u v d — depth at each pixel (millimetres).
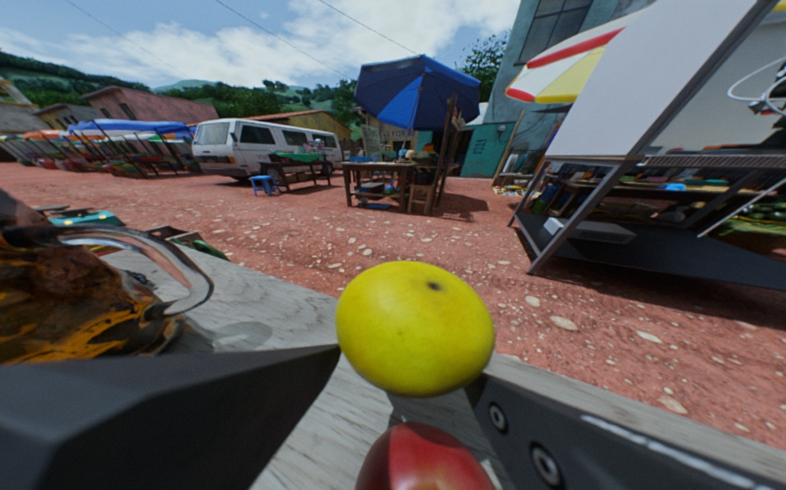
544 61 1543
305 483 94
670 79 630
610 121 867
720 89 1085
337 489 93
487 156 5847
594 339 795
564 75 2150
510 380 138
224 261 292
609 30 1263
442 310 57
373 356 51
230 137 3973
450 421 116
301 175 4098
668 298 1021
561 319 885
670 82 626
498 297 1027
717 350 750
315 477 96
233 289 231
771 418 554
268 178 3442
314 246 1597
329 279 1172
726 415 562
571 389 132
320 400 126
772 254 1474
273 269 1278
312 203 3033
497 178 4522
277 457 103
